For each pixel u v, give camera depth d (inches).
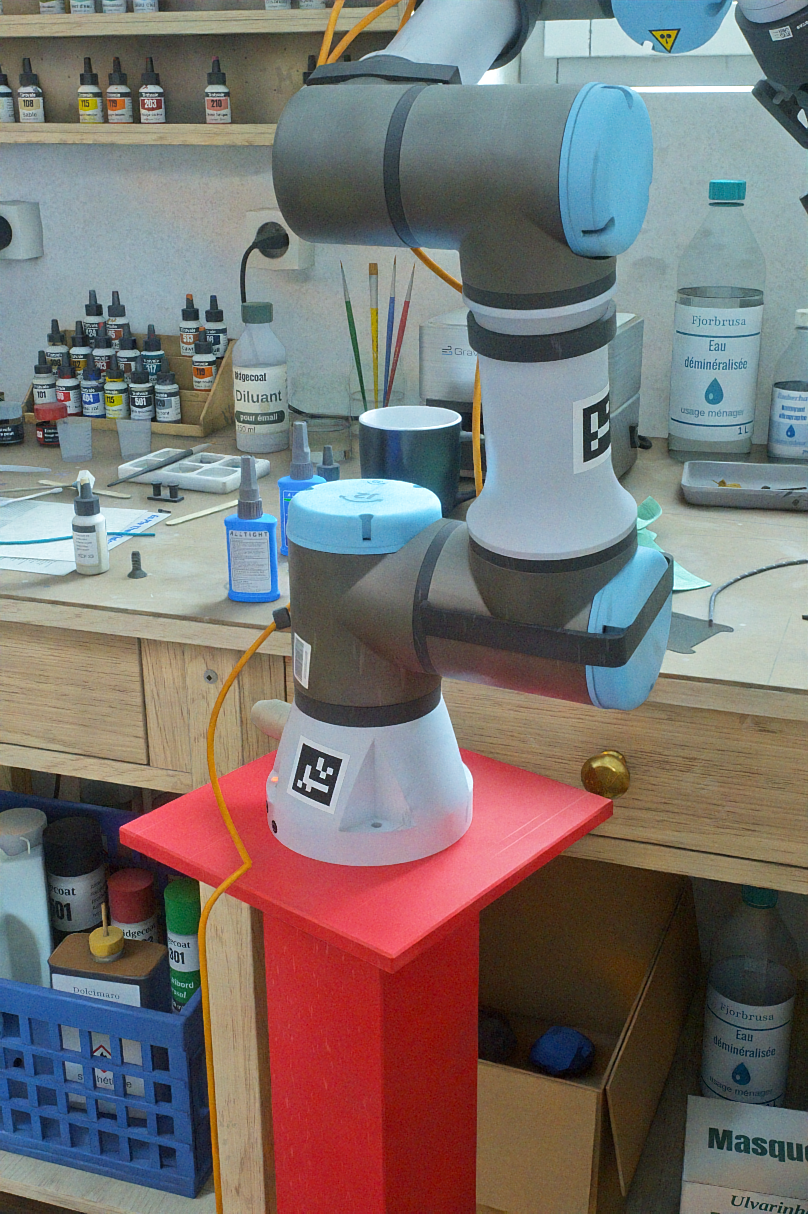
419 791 32.71
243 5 60.07
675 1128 56.66
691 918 57.47
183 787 44.58
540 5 31.37
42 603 42.44
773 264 56.90
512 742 40.19
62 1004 52.06
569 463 27.75
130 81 62.81
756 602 41.58
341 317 63.55
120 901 61.78
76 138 61.60
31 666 44.82
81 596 42.52
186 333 63.07
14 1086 58.63
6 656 45.01
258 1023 46.99
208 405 61.32
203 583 43.53
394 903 31.23
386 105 25.95
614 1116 46.35
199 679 42.92
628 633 28.57
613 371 50.48
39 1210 61.84
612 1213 50.50
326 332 64.02
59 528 48.75
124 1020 51.33
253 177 62.69
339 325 63.70
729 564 44.82
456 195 25.36
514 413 27.37
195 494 52.84
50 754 45.87
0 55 64.39
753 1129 49.80
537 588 28.64
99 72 63.14
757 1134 49.56
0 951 63.37
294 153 26.54
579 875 59.85
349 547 30.85
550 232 25.12
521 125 24.63
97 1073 56.48
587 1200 46.63
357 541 30.79
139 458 55.70
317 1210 37.77
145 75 60.69
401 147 25.57
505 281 25.79
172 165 63.73
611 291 26.49
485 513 29.05
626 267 58.79
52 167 65.66
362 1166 35.97
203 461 56.32
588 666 28.98
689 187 56.95
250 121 61.65
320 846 32.82
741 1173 47.82
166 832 34.25
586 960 61.12
